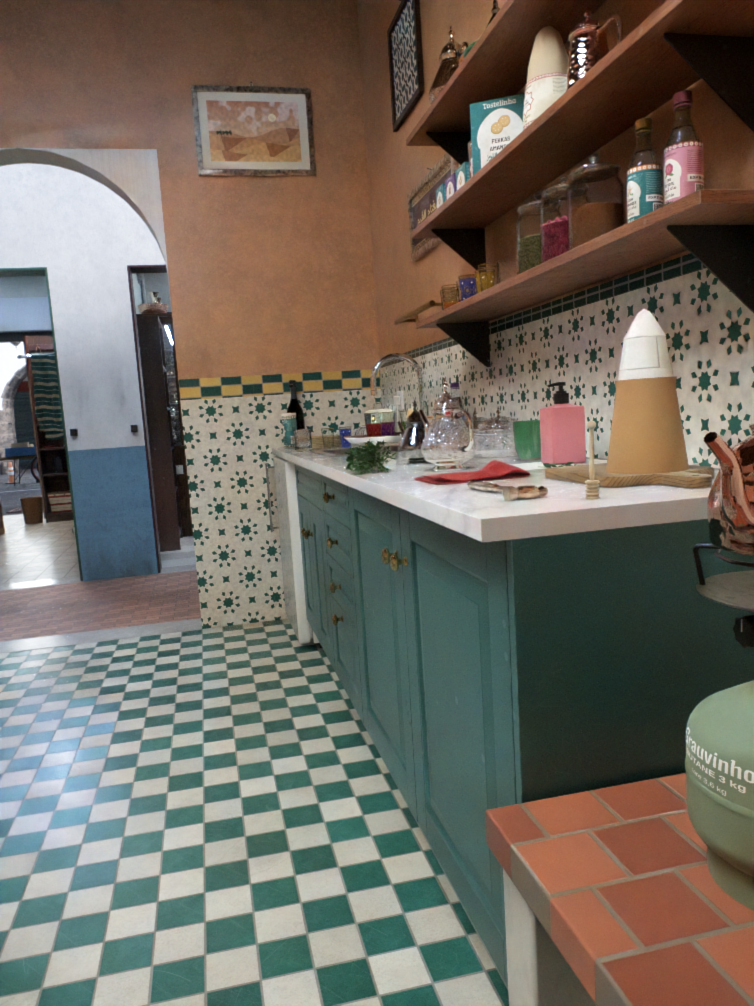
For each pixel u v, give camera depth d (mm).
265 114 3566
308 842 1820
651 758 1042
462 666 1206
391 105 3127
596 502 1030
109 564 5189
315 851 1781
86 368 5017
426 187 2817
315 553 2805
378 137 3452
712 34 1141
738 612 1047
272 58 3553
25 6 3303
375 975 1374
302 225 3670
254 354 3688
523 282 1627
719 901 772
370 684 1981
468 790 1234
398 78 3035
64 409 5015
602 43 1422
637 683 1024
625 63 1223
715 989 658
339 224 3708
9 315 9313
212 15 3475
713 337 1342
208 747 2392
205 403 3660
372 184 3636
